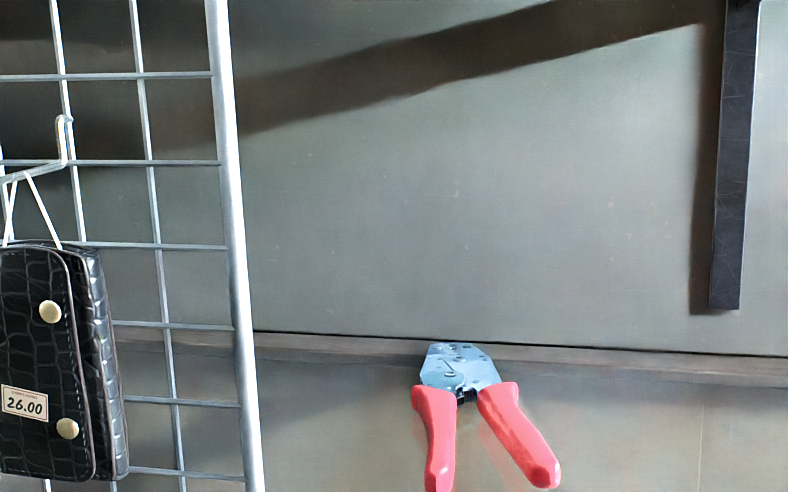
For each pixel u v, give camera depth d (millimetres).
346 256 733
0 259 385
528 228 693
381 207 715
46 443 400
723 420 687
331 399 758
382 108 694
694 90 640
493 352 704
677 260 674
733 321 676
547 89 663
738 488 698
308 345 732
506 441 523
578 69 654
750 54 619
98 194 769
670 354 689
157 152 747
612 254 683
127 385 801
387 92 690
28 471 408
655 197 665
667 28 634
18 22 745
